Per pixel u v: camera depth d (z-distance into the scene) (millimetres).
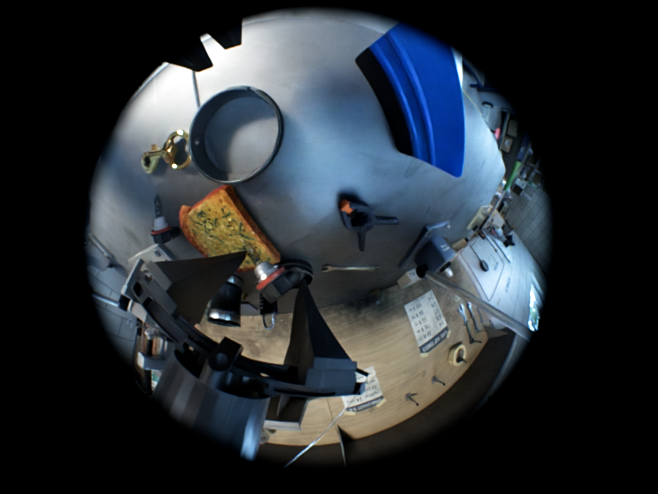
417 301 426
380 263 265
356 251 203
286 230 142
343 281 291
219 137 55
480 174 106
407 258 268
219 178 66
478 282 341
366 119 67
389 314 418
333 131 75
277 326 422
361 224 132
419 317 370
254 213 116
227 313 133
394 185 121
